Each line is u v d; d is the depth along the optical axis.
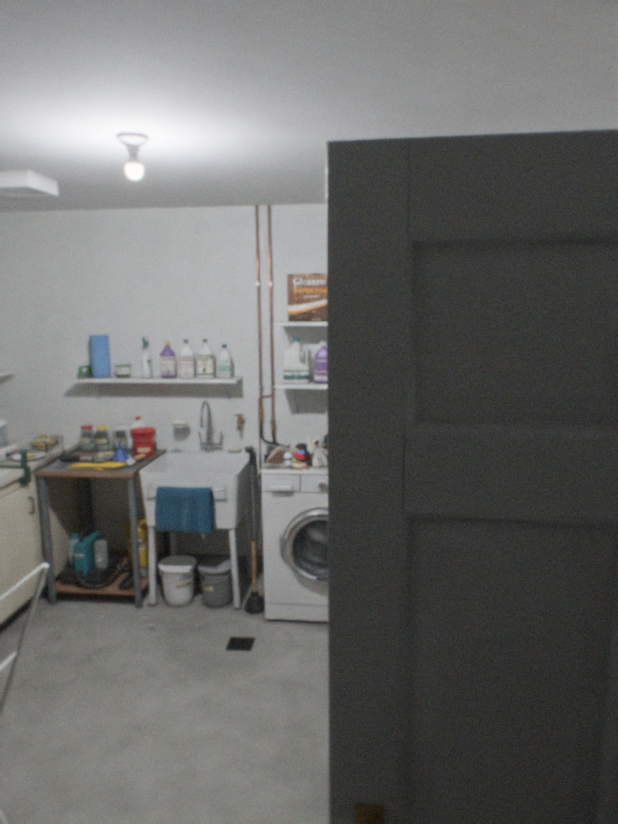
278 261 3.976
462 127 2.200
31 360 4.261
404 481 0.862
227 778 2.454
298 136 2.300
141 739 2.677
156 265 4.060
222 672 3.158
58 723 2.784
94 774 2.481
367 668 0.917
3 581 3.479
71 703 2.923
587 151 0.763
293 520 3.539
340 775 0.954
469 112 2.026
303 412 4.131
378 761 0.942
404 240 0.806
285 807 2.310
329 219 0.813
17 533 3.612
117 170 2.858
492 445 0.839
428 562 0.886
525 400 0.829
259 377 4.083
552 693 0.894
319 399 4.105
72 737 2.694
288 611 3.633
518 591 0.874
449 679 0.909
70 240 4.089
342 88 1.787
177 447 4.201
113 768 2.512
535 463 0.836
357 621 0.906
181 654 3.323
